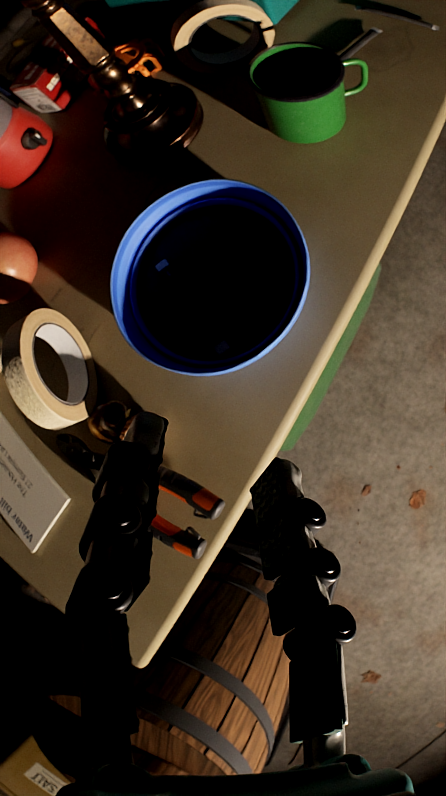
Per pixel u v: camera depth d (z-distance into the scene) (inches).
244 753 16.05
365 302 33.53
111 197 15.61
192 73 14.65
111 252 15.59
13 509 16.86
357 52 12.73
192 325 14.59
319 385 33.96
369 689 40.23
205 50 14.48
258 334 14.08
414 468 39.28
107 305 15.64
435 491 38.72
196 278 14.47
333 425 41.31
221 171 14.39
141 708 15.60
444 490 38.47
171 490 13.98
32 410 12.29
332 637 4.37
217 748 14.96
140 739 15.15
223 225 14.26
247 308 14.08
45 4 6.34
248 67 10.87
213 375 14.60
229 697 18.79
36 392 11.92
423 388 38.95
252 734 17.61
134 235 14.41
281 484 6.34
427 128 12.29
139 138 14.36
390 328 39.66
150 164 14.98
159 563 15.30
